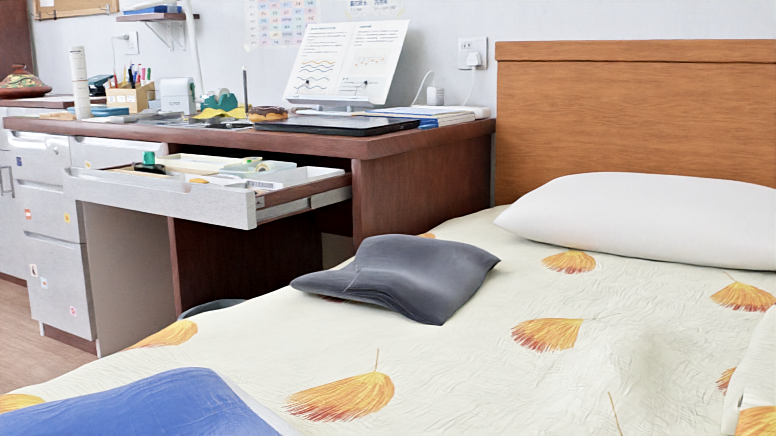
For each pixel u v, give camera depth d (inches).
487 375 33.91
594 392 29.87
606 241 52.34
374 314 42.25
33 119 84.59
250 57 95.47
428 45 79.91
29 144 86.58
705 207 49.59
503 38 74.71
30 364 86.83
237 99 98.35
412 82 82.03
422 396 31.96
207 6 98.20
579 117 69.57
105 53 113.12
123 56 110.67
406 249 48.54
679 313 41.36
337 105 79.67
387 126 62.29
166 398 25.69
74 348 91.67
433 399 31.55
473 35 76.58
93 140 79.79
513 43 71.50
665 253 50.45
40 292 92.02
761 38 61.07
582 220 52.99
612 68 66.83
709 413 29.64
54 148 83.37
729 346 36.46
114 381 33.32
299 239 89.86
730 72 61.10
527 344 37.28
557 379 32.86
